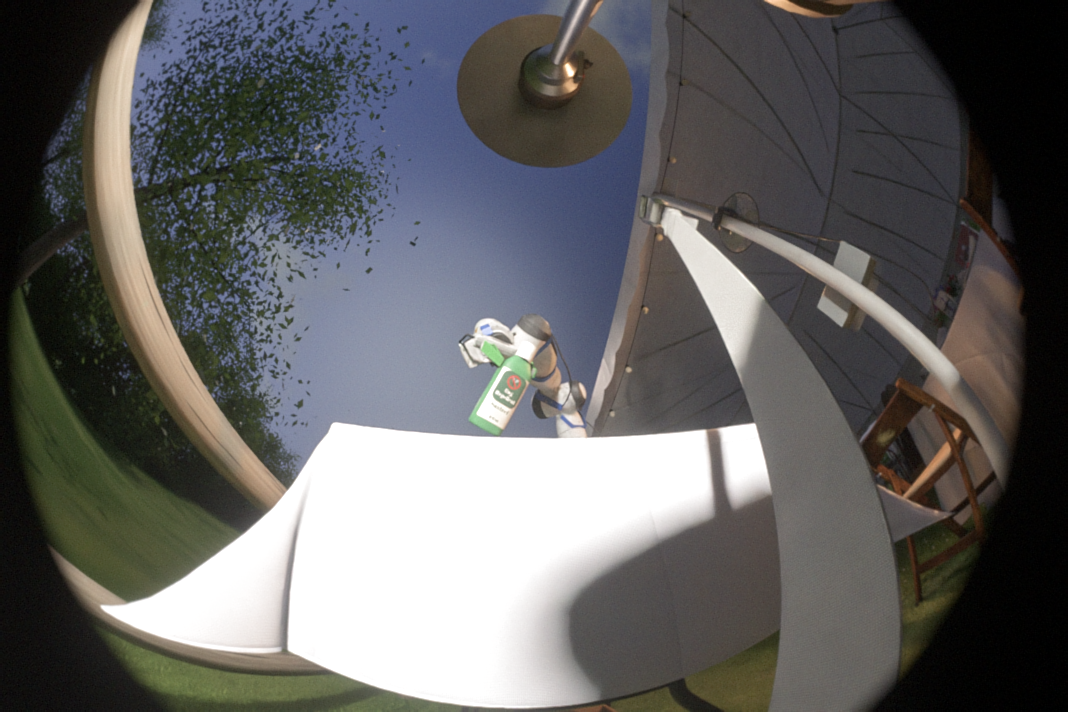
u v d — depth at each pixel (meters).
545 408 1.079
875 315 0.306
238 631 0.061
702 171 1.671
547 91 0.813
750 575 0.138
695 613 0.126
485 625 0.135
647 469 0.240
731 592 0.131
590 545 0.184
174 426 9.882
